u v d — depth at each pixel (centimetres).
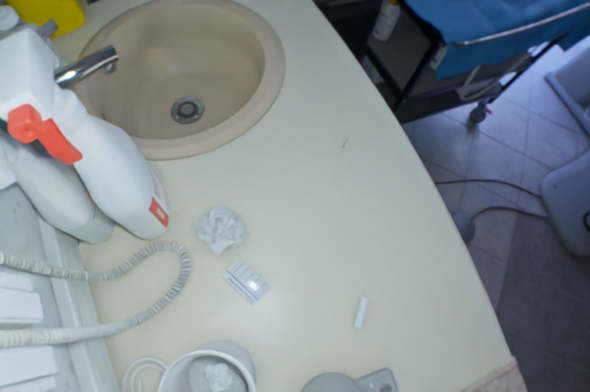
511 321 110.8
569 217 113.4
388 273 38.7
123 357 38.6
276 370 37.2
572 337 107.0
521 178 123.4
